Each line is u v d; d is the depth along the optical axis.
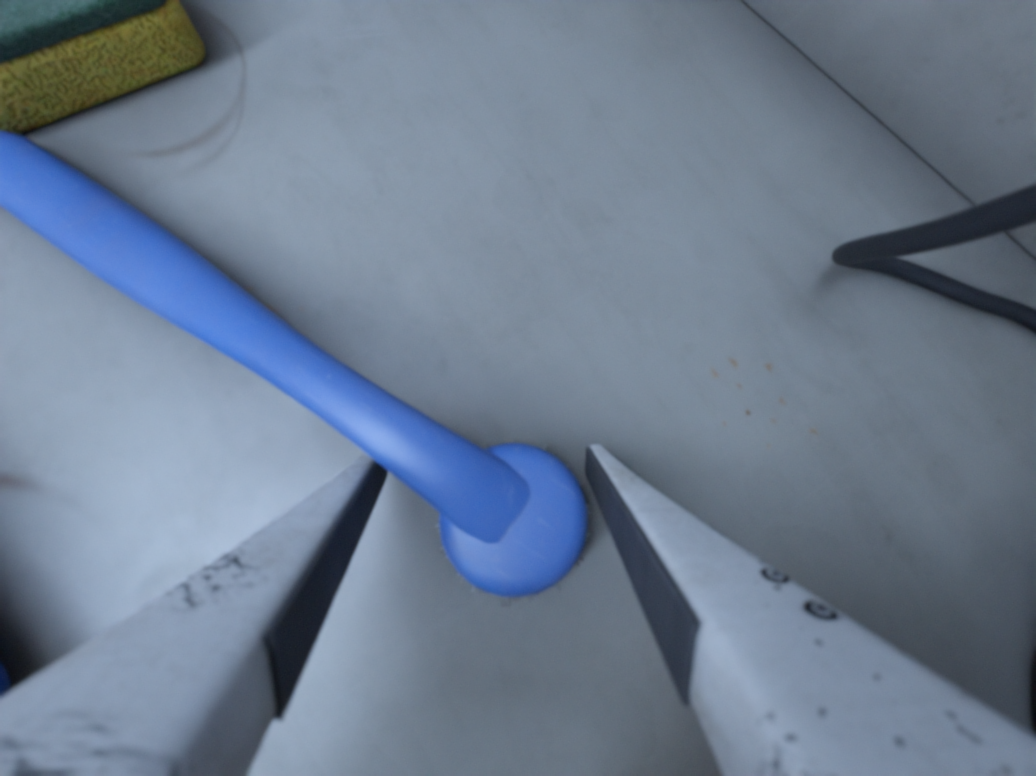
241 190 0.180
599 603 0.159
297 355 0.132
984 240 0.210
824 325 0.192
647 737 0.151
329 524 0.100
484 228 0.187
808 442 0.180
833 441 0.181
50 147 0.176
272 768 0.139
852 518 0.175
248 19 0.198
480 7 0.212
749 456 0.176
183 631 0.068
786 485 0.175
